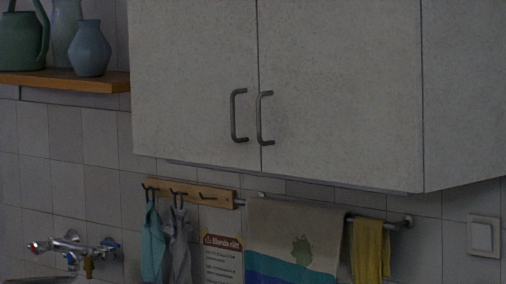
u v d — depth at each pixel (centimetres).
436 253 304.5
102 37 360.6
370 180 271.4
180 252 358.7
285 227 325.5
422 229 306.5
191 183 357.6
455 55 267.5
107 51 359.9
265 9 285.9
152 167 368.3
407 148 263.9
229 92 296.2
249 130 293.3
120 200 379.4
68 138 392.6
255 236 332.5
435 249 304.5
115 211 381.5
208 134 302.4
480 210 294.7
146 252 364.4
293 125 284.2
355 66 270.6
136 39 315.5
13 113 410.2
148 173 369.7
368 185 271.9
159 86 311.9
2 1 409.2
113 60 375.8
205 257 357.6
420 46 260.8
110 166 380.7
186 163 314.6
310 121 280.8
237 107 295.1
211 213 354.2
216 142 300.9
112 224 383.1
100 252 375.2
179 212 362.8
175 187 360.5
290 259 325.8
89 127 385.2
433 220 304.0
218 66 297.7
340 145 275.8
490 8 273.4
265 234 330.0
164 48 309.2
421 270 308.0
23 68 381.0
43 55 380.3
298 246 323.7
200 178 355.5
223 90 297.5
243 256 347.8
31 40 380.3
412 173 263.8
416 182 263.4
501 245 291.8
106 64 361.8
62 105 392.8
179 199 360.0
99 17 377.9
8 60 382.3
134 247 377.5
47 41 378.9
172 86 308.8
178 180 361.6
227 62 295.6
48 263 406.6
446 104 266.8
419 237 307.3
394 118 265.3
